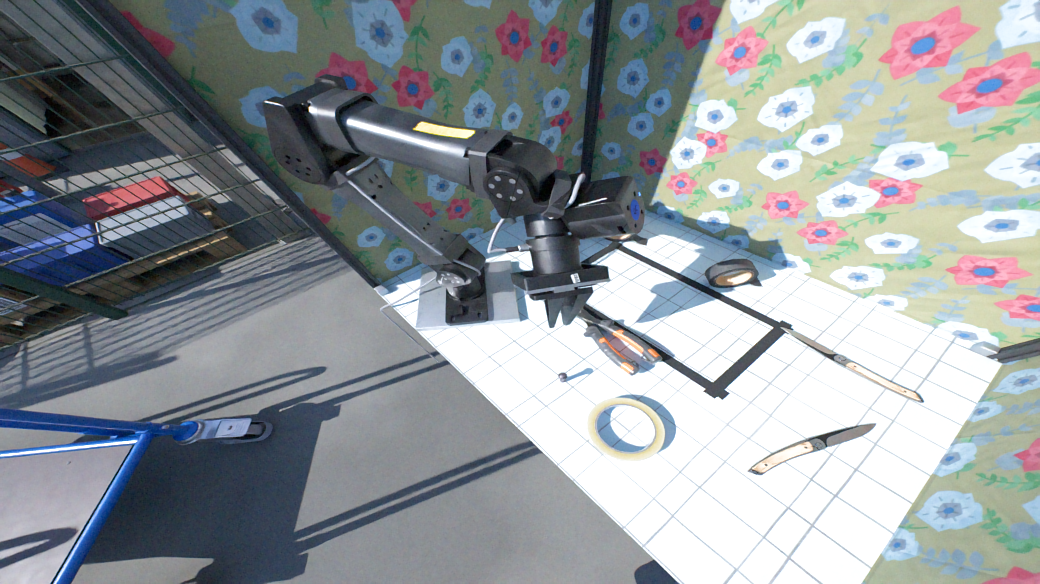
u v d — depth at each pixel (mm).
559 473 1094
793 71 447
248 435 1233
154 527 1078
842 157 477
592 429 473
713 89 528
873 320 572
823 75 430
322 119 319
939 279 501
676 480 440
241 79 362
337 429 1242
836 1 379
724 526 405
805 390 504
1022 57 325
